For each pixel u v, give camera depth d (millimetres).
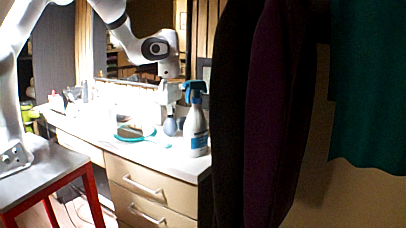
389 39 483
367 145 567
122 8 783
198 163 819
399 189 781
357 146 586
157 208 909
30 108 1239
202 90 829
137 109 1284
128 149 895
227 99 531
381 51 498
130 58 937
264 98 489
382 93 524
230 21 485
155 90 1269
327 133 918
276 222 798
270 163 516
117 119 1169
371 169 843
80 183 1792
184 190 811
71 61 1575
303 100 736
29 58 1354
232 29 488
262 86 483
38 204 1589
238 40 493
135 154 866
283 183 764
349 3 516
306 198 1022
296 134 748
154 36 883
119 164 959
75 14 1496
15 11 542
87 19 1436
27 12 566
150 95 1152
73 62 1592
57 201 1680
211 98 543
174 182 824
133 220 1023
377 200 844
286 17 462
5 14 2485
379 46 498
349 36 545
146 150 895
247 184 562
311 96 842
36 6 586
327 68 862
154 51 865
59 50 1468
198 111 831
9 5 2352
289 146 744
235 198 591
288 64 492
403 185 768
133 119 1211
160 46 875
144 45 851
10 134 603
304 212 1040
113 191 1040
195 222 826
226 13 485
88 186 772
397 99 510
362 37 529
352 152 606
